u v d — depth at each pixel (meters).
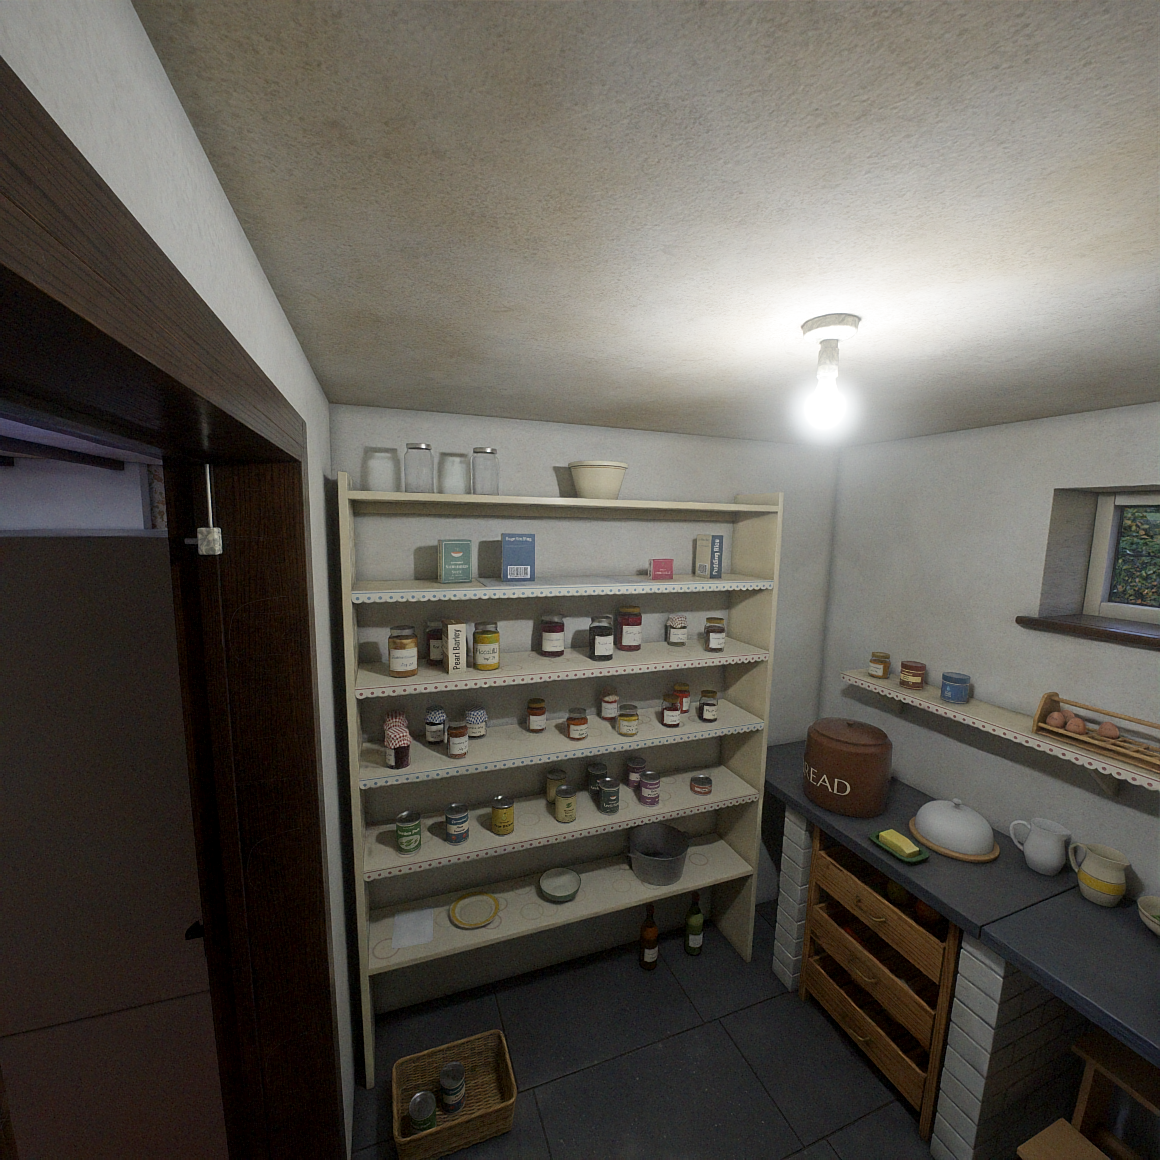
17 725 1.055
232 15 0.354
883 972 1.647
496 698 1.915
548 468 1.876
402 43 0.377
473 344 1.045
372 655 1.743
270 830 1.042
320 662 1.251
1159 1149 1.357
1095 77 0.387
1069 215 0.564
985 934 1.310
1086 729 1.472
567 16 0.355
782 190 0.541
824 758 1.857
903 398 1.403
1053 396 1.334
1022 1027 1.368
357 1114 1.573
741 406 1.549
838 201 0.556
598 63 0.392
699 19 0.355
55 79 0.262
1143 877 1.395
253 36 0.371
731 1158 1.478
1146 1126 1.384
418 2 0.346
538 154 0.495
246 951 1.043
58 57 0.264
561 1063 1.745
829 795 1.850
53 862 1.106
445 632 1.642
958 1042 1.406
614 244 0.656
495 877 2.004
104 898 1.148
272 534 0.979
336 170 0.521
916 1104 1.541
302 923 1.087
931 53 0.374
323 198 0.568
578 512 1.919
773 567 1.961
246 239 0.648
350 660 1.467
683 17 0.354
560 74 0.403
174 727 1.157
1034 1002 1.375
